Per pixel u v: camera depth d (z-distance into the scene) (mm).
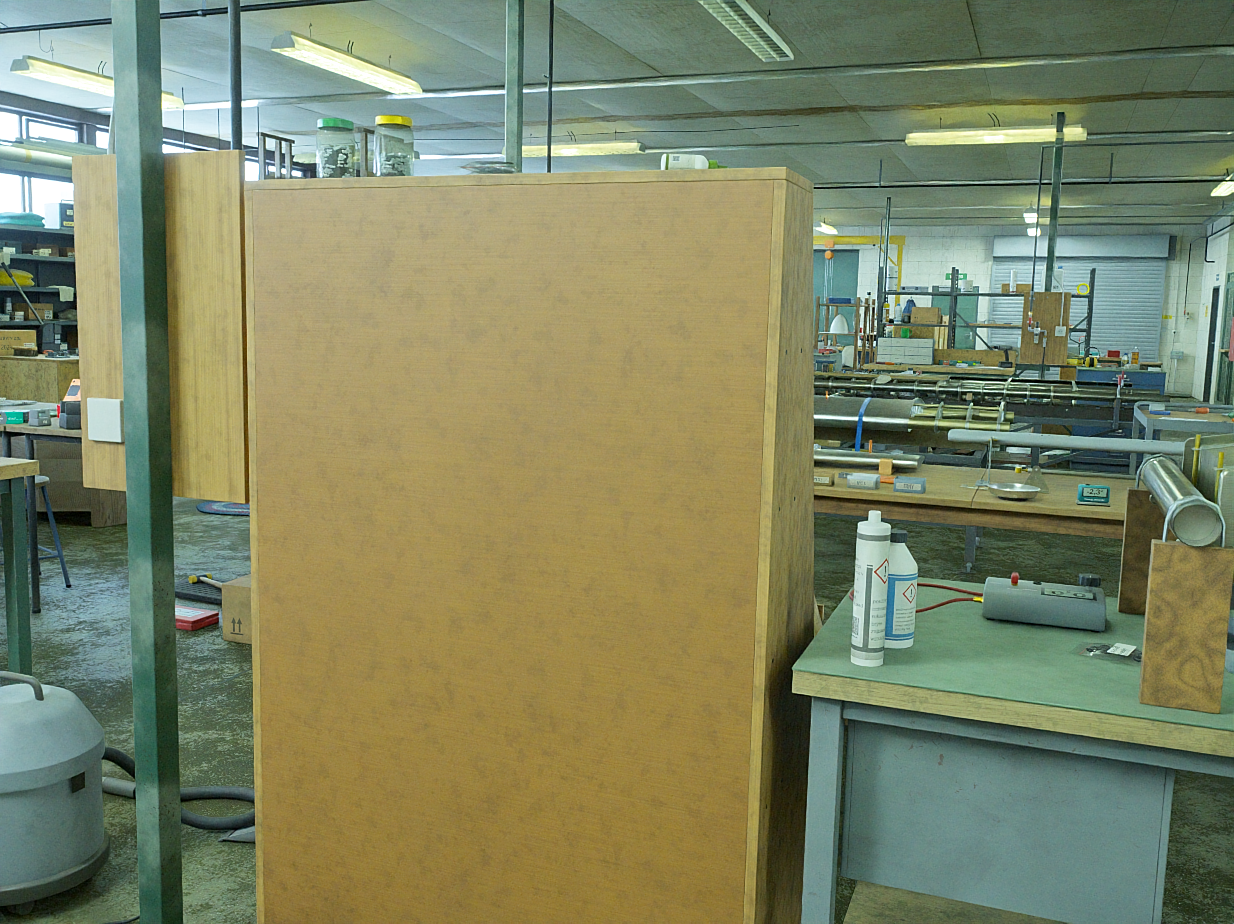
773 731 1779
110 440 2183
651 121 10927
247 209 1946
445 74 8952
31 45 8286
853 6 6701
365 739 1977
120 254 2059
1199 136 11018
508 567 1834
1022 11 6723
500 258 1779
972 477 3757
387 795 1972
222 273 2054
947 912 2187
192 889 2528
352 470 1925
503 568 1838
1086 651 1795
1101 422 7662
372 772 1979
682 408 1695
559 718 1830
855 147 12287
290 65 8762
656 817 1785
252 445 1997
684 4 6735
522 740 1860
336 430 1928
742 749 1719
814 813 1717
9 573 3198
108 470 2207
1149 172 13727
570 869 1853
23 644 3232
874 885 2284
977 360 10991
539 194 1742
